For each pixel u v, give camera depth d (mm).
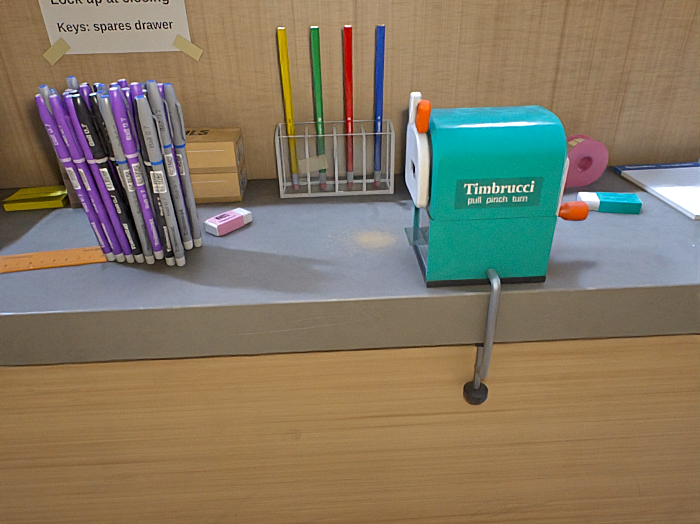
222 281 417
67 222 527
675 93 599
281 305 390
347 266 434
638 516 580
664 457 531
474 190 363
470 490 543
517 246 387
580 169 581
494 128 355
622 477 544
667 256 437
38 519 533
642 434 513
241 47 553
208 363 442
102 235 434
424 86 582
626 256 438
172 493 523
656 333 421
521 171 357
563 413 493
